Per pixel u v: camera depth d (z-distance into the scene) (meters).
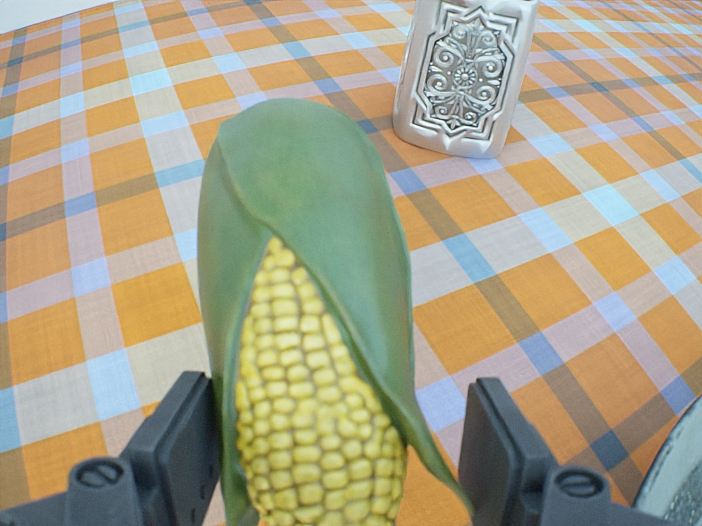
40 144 0.303
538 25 0.494
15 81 0.358
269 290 0.112
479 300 0.250
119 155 0.299
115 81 0.356
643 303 0.258
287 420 0.102
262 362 0.107
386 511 0.104
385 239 0.133
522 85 0.395
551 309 0.250
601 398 0.219
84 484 0.077
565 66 0.434
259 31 0.418
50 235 0.253
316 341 0.107
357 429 0.103
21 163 0.290
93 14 0.445
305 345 0.107
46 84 0.353
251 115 0.143
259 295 0.112
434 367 0.225
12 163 0.289
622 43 0.506
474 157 0.320
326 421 0.102
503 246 0.275
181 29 0.417
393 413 0.107
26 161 0.291
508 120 0.302
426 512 0.183
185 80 0.358
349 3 0.474
